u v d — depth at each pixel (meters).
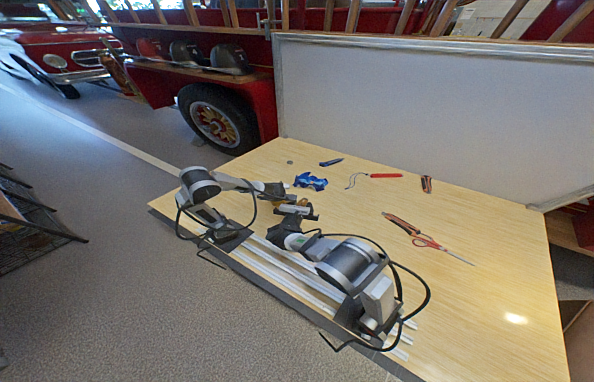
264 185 0.571
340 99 0.956
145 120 3.157
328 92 0.960
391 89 0.808
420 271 0.659
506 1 7.481
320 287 0.603
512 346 0.510
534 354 0.498
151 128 2.937
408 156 1.010
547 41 0.616
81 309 1.130
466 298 0.597
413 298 0.595
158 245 1.448
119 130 2.876
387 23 0.910
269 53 1.327
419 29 0.983
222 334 1.048
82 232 1.528
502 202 0.911
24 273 1.283
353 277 0.309
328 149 1.260
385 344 0.500
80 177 2.041
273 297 1.188
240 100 1.682
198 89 1.653
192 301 1.167
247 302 1.166
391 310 0.403
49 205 1.740
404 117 0.868
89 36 3.102
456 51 0.607
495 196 0.939
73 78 3.167
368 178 1.037
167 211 0.849
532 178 0.799
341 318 0.535
